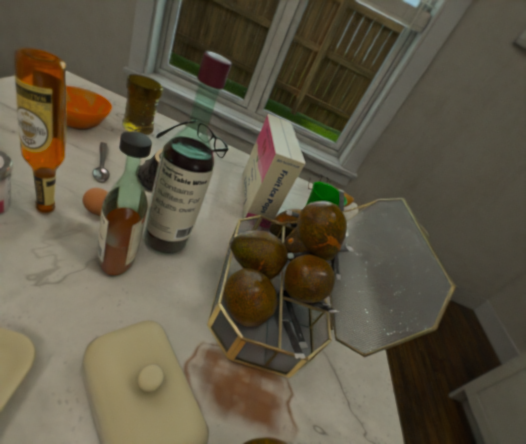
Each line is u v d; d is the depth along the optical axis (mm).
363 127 1848
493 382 1493
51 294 371
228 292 397
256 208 612
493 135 1749
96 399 278
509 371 1445
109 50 1853
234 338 416
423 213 2093
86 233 459
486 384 1520
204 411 339
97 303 384
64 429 282
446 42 1549
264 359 409
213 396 353
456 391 1657
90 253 435
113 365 288
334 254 454
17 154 529
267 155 590
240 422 344
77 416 293
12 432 268
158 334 329
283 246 469
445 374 1802
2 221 420
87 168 571
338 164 2003
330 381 428
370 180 2027
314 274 415
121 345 305
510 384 1424
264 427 350
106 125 712
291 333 417
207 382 363
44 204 445
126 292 411
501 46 1521
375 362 485
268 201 603
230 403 354
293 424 364
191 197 419
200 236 550
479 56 1558
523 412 1329
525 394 1350
